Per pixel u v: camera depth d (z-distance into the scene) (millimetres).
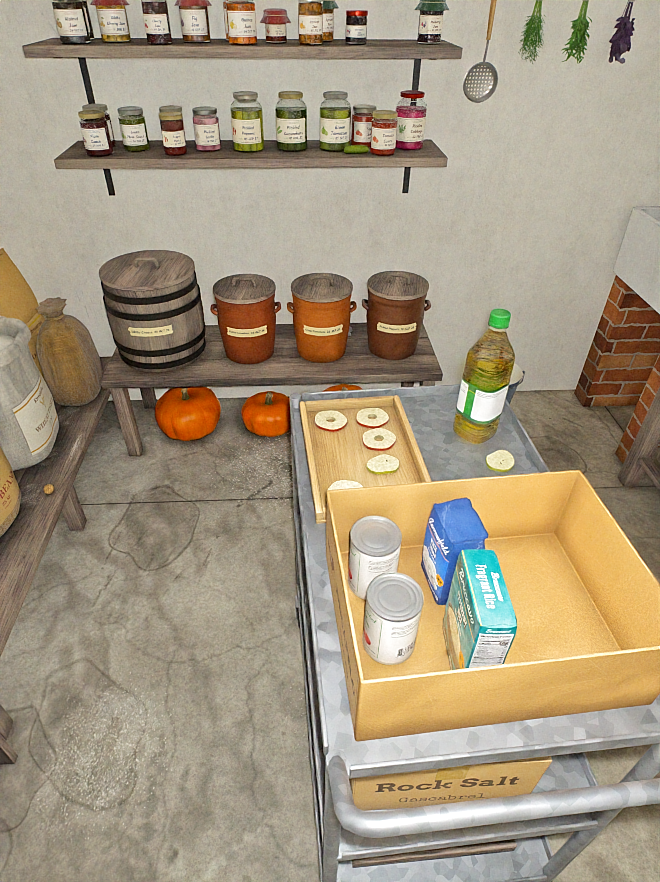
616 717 732
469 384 1090
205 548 2032
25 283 2213
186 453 2434
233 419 2622
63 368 2108
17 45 1829
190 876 1293
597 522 835
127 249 2269
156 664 1689
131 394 2715
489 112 2025
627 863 1319
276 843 1344
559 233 2322
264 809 1398
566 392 2815
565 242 2347
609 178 2193
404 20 1841
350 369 2224
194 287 2113
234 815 1388
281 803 1409
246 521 2134
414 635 757
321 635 819
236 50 1643
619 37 1842
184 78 1910
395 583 757
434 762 670
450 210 2239
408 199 2203
